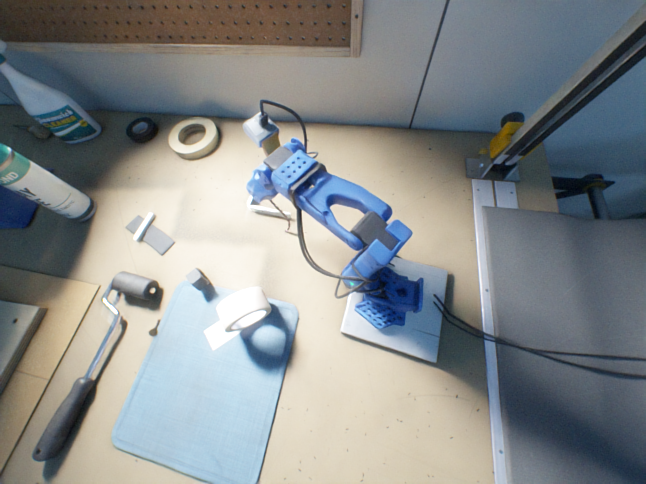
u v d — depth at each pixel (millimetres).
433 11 445
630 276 473
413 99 598
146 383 465
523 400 406
